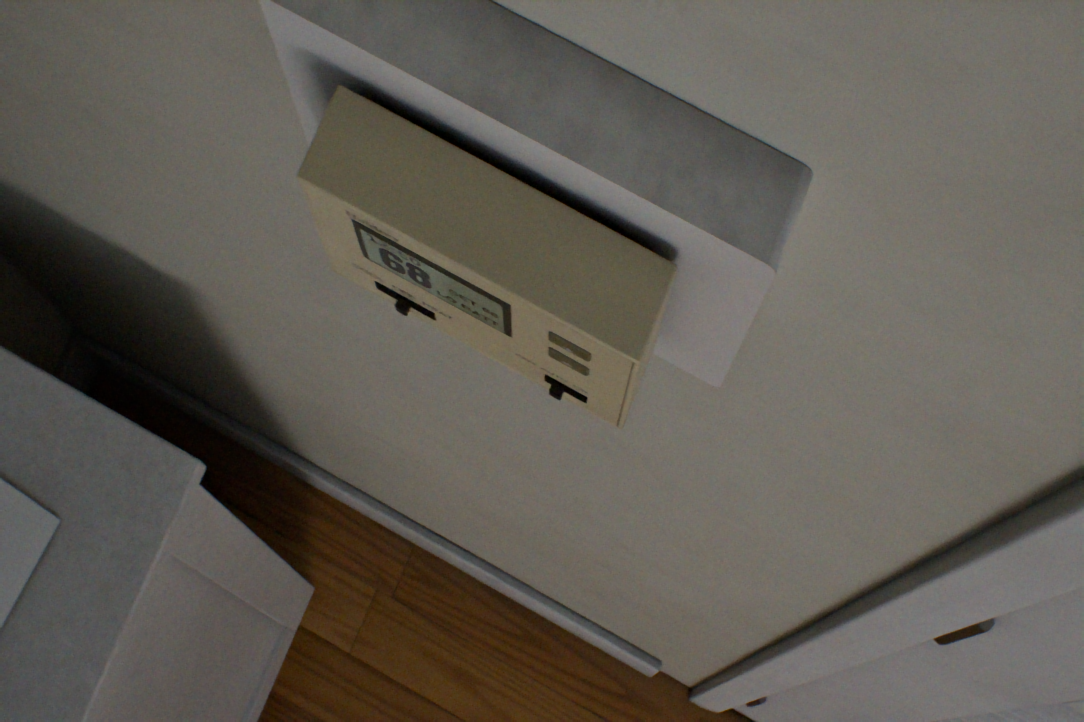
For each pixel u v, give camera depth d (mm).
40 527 1119
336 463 1721
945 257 459
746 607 1174
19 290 1687
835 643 1031
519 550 1569
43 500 1127
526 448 1064
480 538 1648
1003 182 402
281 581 1635
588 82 457
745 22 397
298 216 819
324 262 882
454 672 1890
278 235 882
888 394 590
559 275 468
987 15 340
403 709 1880
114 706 1224
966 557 694
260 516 1932
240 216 889
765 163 452
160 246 1103
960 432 586
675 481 915
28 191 1184
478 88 457
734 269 462
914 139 406
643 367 513
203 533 1258
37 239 1384
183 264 1119
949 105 382
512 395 937
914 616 837
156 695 1338
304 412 1485
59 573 1116
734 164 452
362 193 474
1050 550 609
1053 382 499
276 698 1883
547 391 880
